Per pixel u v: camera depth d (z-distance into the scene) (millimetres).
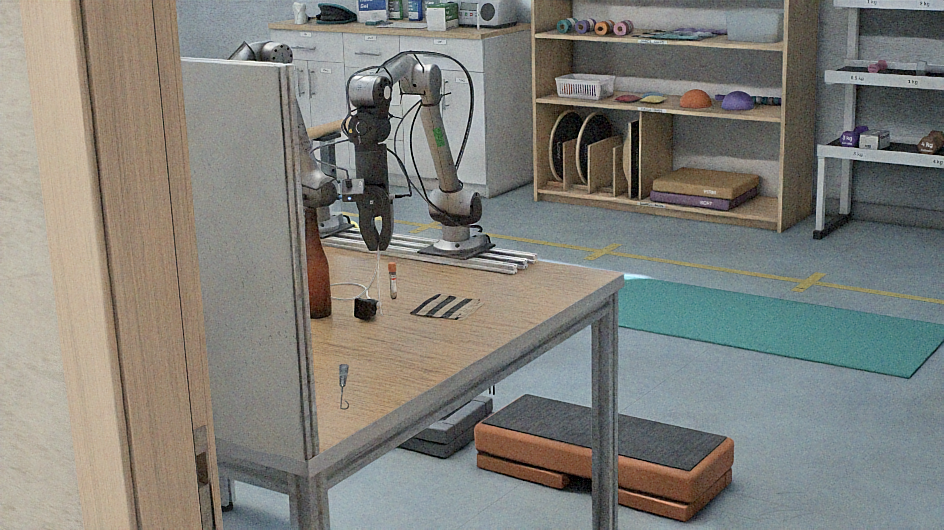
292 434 2099
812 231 6533
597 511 3145
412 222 6922
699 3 6885
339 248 3272
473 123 7274
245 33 8740
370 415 2269
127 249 1352
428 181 7597
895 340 5009
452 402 2472
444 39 7242
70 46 1276
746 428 4306
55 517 1509
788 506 3779
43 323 1430
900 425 4288
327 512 2182
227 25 8812
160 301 1399
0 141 1393
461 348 2570
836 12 6527
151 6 1334
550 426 3998
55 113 1313
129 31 1315
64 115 1306
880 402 4474
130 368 1377
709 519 3721
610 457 3093
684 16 6950
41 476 1504
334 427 2225
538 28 7043
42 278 1411
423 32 7290
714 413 4431
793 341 5034
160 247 1389
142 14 1326
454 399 2485
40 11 1288
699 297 5573
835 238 6402
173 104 1396
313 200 3303
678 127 7129
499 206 7196
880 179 6613
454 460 4144
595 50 7293
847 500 3802
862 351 4909
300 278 2039
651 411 4464
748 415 4406
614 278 2970
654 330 5200
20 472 1526
